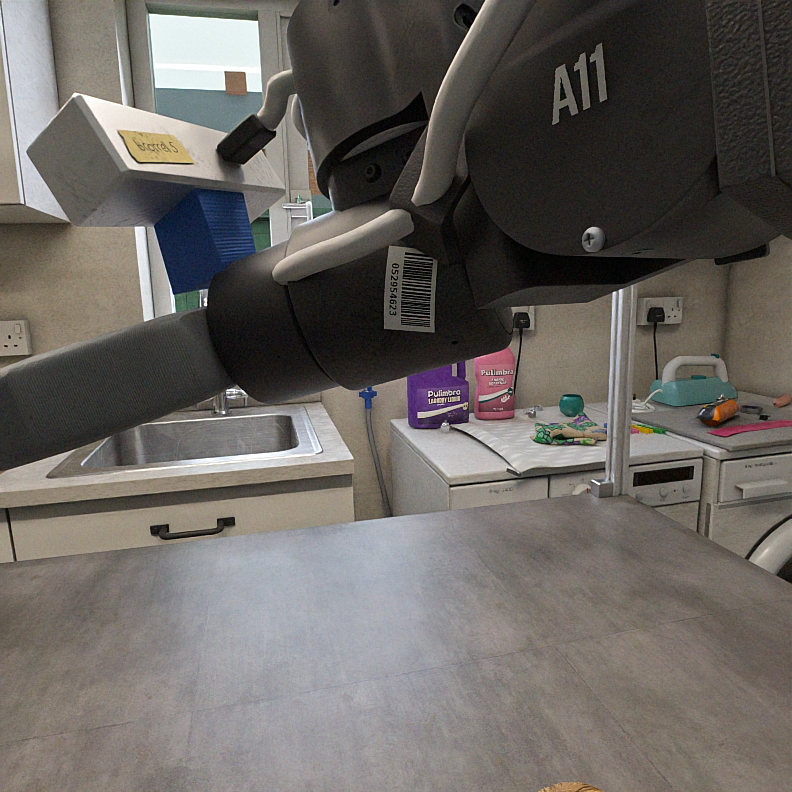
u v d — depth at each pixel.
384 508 1.743
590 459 1.174
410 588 0.730
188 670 0.580
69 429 0.145
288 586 0.743
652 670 0.560
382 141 0.158
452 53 0.130
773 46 0.069
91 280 1.446
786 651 0.580
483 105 0.109
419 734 0.488
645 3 0.082
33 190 1.165
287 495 1.062
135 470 1.020
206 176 0.175
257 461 1.060
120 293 1.468
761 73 0.070
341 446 1.147
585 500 1.011
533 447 1.272
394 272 0.147
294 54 0.167
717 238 0.103
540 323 1.761
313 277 0.155
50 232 1.406
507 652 0.596
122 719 0.513
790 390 1.696
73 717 0.516
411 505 1.412
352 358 0.162
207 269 0.181
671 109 0.081
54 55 1.344
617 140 0.088
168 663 0.592
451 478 1.104
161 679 0.567
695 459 1.237
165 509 1.014
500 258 0.126
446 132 0.109
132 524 1.004
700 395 1.637
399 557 0.816
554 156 0.098
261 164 0.215
